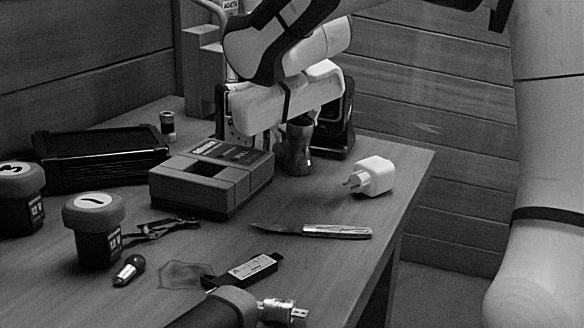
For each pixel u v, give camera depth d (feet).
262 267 2.356
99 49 3.313
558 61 1.377
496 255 7.505
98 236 2.151
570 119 1.396
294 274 2.429
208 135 3.543
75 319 1.966
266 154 2.997
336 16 2.092
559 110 1.402
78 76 3.202
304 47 2.435
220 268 2.371
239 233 2.631
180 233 2.544
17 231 2.299
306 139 3.205
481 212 7.272
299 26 2.099
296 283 2.375
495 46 6.402
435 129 6.868
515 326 1.328
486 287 7.486
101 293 2.106
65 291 2.080
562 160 1.419
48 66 2.981
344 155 3.576
